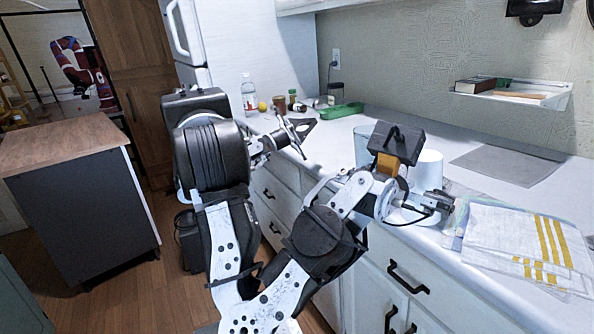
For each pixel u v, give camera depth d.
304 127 1.320
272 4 1.550
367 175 0.356
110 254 1.770
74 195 1.566
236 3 1.465
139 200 1.784
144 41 2.413
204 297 1.662
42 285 1.868
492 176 0.791
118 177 1.674
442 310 0.622
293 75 1.749
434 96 1.210
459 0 1.014
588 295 0.452
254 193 1.808
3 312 1.150
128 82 2.445
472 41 1.015
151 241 1.907
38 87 4.257
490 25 0.952
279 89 1.737
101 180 1.625
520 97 0.835
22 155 1.551
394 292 0.761
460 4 1.014
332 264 0.374
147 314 1.595
